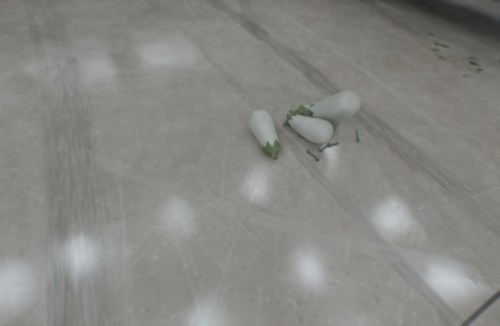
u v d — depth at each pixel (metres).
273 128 0.615
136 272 0.430
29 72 0.829
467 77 0.928
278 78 0.871
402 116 0.756
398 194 0.561
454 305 0.418
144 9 1.262
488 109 0.796
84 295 0.406
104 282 0.418
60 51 0.933
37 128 0.657
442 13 1.391
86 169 0.573
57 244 0.458
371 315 0.401
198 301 0.404
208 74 0.871
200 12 1.272
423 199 0.555
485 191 0.578
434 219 0.523
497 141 0.695
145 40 1.030
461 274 0.452
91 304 0.398
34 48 0.937
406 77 0.915
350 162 0.620
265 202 0.534
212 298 0.408
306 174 0.589
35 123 0.669
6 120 0.672
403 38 1.152
